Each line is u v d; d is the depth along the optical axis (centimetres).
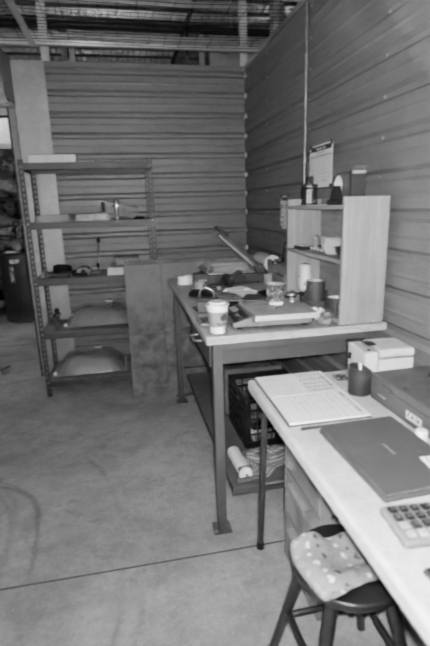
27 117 334.1
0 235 602.2
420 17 150.8
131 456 256.7
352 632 147.0
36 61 326.4
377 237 174.0
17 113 332.1
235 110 362.8
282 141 291.8
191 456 255.0
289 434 128.3
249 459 208.3
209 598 161.7
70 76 333.2
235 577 170.7
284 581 168.1
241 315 181.1
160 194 368.7
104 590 166.3
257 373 248.4
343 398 147.7
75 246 363.3
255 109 342.2
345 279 175.6
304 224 229.3
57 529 199.1
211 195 377.1
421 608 71.8
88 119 342.8
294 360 296.6
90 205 358.2
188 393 340.3
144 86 345.0
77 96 337.7
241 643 144.5
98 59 608.5
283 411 139.8
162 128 355.0
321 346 190.6
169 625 151.5
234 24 497.7
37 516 208.0
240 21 351.3
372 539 87.0
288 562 177.1
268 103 306.5
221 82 355.4
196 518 204.0
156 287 314.2
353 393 151.9
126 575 173.0
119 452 261.3
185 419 299.7
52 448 267.6
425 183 155.5
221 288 265.9
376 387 146.5
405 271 170.7
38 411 317.6
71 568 177.0
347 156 207.0
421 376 143.7
